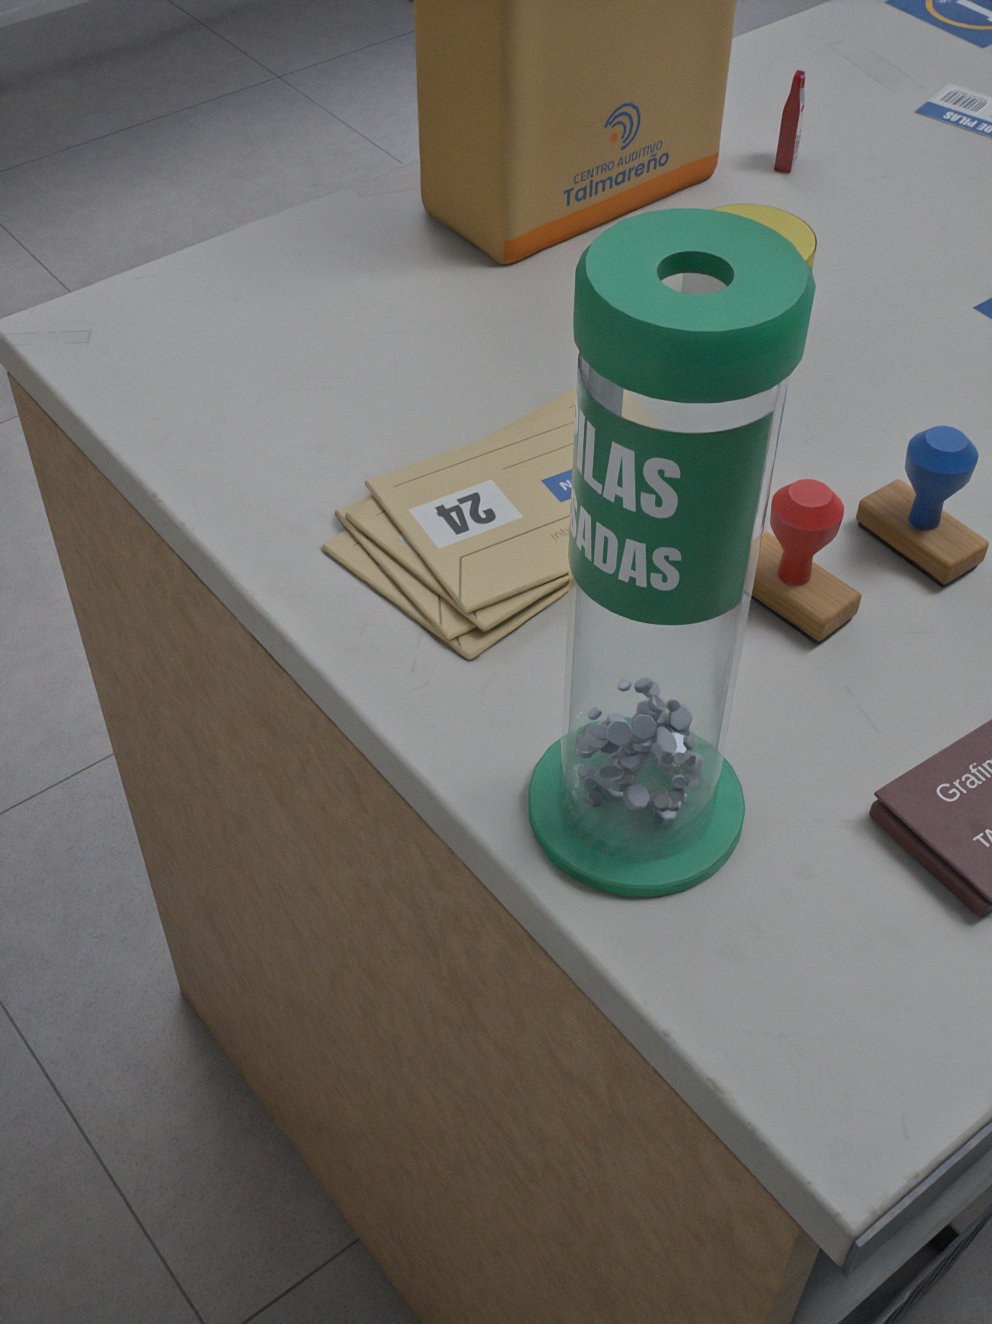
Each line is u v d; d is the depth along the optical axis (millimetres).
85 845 1576
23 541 1888
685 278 881
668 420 855
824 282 948
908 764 687
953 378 882
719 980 612
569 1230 807
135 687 1038
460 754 690
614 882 634
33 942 1496
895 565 775
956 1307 1261
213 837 1054
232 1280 1274
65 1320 1252
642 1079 631
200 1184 1330
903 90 1117
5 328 912
